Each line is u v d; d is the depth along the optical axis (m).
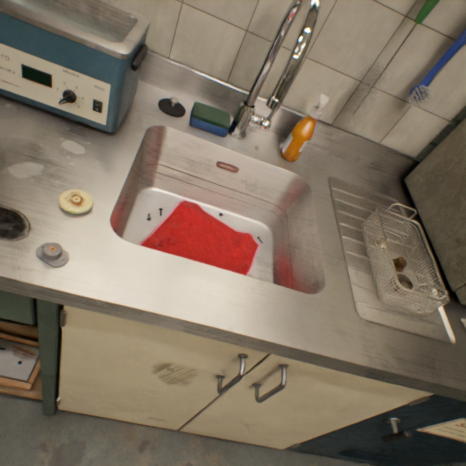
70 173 0.604
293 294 0.609
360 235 0.798
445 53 0.749
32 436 1.039
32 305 0.556
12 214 0.515
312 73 0.834
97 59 0.584
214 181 0.891
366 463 1.340
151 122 0.780
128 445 1.109
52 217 0.536
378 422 0.878
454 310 0.740
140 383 0.794
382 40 0.769
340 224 0.798
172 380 0.764
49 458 1.021
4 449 1.001
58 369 0.812
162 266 0.549
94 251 0.524
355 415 0.838
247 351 0.626
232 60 0.826
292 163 0.886
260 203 0.934
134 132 0.737
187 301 0.525
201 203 0.944
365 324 0.625
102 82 0.612
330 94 0.867
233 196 0.922
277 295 0.595
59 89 0.628
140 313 0.501
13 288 0.476
